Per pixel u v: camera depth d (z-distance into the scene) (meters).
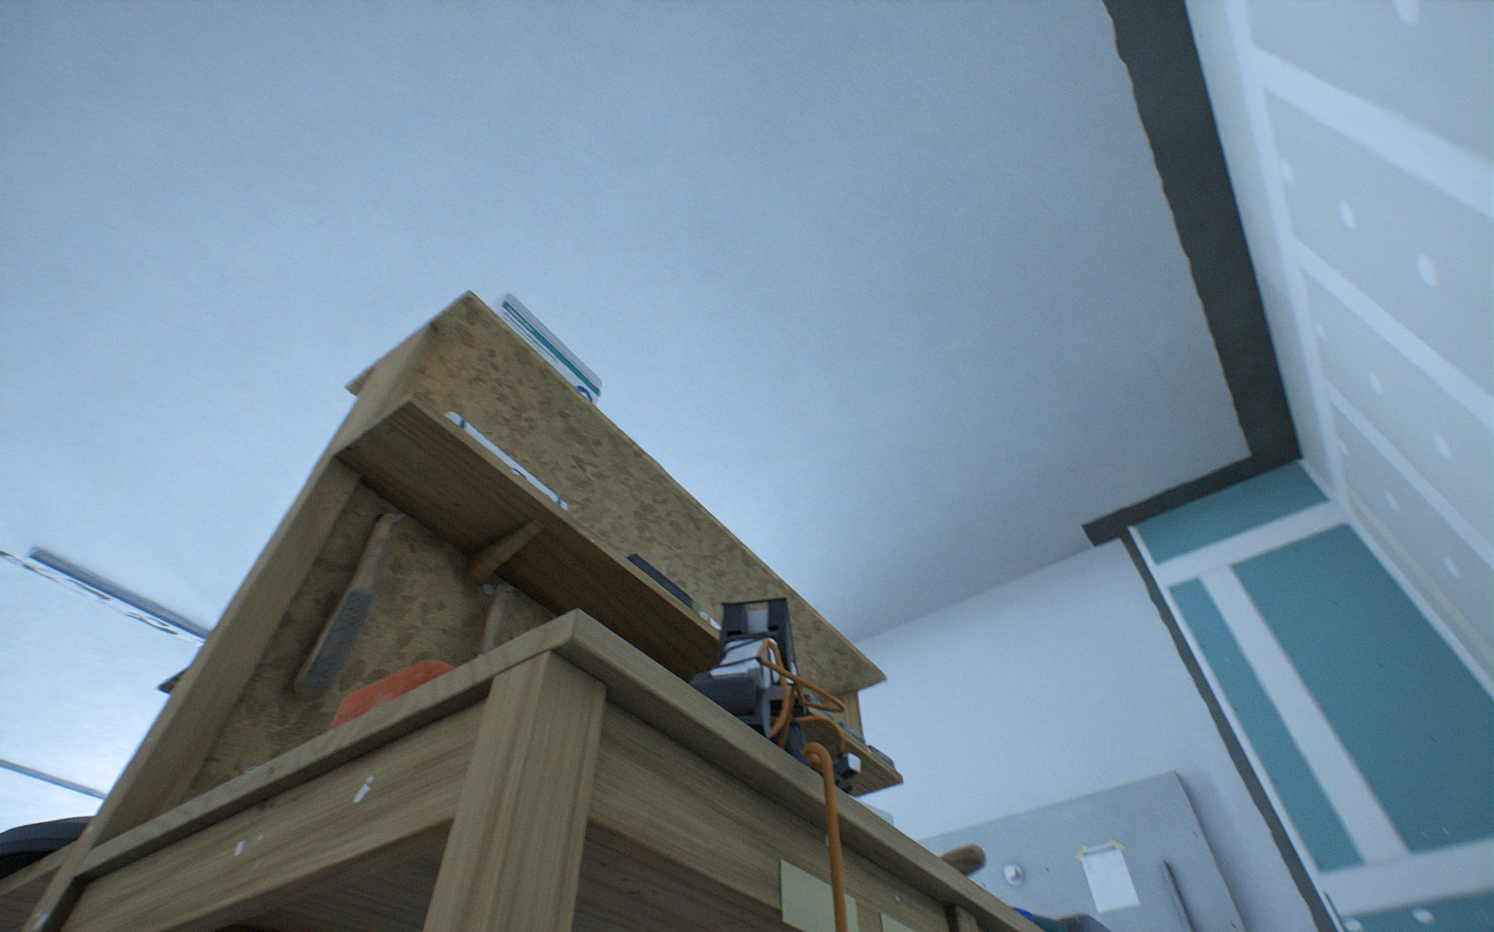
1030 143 2.331
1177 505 3.466
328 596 0.901
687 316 2.720
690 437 3.112
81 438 3.038
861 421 3.076
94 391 2.882
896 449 3.185
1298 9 1.559
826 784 0.499
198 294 2.613
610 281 2.617
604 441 1.313
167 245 2.488
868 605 3.926
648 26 2.087
